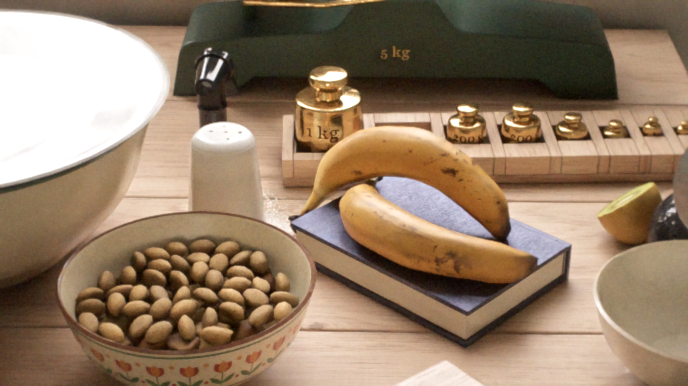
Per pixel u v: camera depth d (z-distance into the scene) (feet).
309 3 3.541
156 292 2.558
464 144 3.293
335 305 2.821
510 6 3.799
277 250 2.672
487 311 2.719
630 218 2.955
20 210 2.547
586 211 3.162
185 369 2.341
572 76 3.658
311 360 2.652
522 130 3.289
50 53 3.079
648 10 4.163
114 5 4.198
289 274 2.641
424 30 3.602
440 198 3.035
